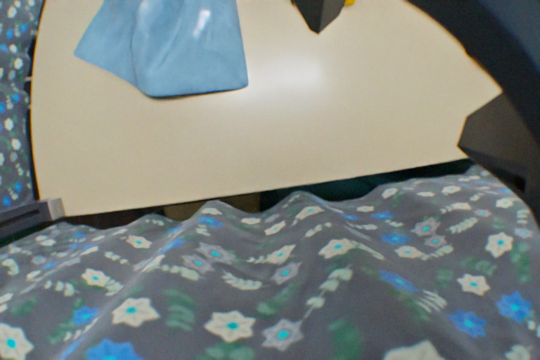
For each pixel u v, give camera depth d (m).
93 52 0.284
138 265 0.181
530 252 0.060
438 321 0.057
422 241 0.148
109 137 0.308
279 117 0.294
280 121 0.295
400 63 0.273
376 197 0.277
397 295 0.075
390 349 0.051
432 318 0.059
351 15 0.267
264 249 0.192
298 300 0.109
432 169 0.799
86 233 0.305
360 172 0.299
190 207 1.060
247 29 0.279
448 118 0.279
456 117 0.277
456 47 0.257
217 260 0.164
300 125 0.294
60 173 0.321
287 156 0.301
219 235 0.208
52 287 0.109
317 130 0.294
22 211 0.254
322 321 0.084
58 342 0.073
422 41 0.263
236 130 0.299
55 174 0.322
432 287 0.089
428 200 0.196
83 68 0.294
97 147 0.311
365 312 0.073
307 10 0.062
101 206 0.324
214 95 0.294
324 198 0.710
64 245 0.249
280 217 0.251
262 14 0.274
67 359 0.052
